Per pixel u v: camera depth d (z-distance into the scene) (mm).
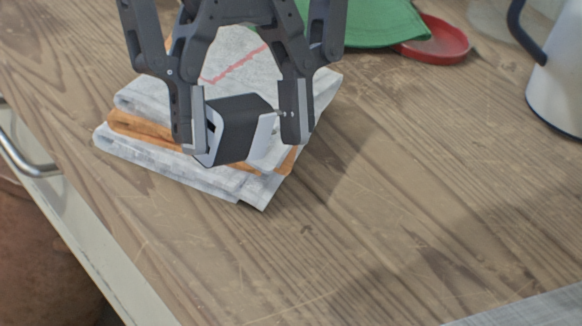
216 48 893
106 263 915
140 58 633
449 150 946
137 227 769
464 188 899
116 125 822
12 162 936
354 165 890
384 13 1082
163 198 799
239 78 868
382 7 1090
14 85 887
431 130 963
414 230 837
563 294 810
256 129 657
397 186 879
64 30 959
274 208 820
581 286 823
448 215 863
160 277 750
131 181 807
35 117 866
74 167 826
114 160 823
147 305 871
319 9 682
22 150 1011
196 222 786
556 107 998
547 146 986
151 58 623
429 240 831
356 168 887
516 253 842
